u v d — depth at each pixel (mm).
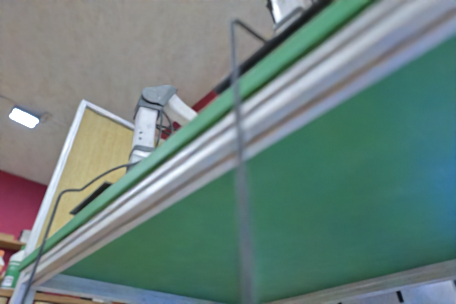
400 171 541
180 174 449
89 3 2304
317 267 971
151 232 724
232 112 411
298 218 682
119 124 1490
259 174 537
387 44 284
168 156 490
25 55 2646
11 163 3892
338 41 316
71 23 2426
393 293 1528
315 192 592
